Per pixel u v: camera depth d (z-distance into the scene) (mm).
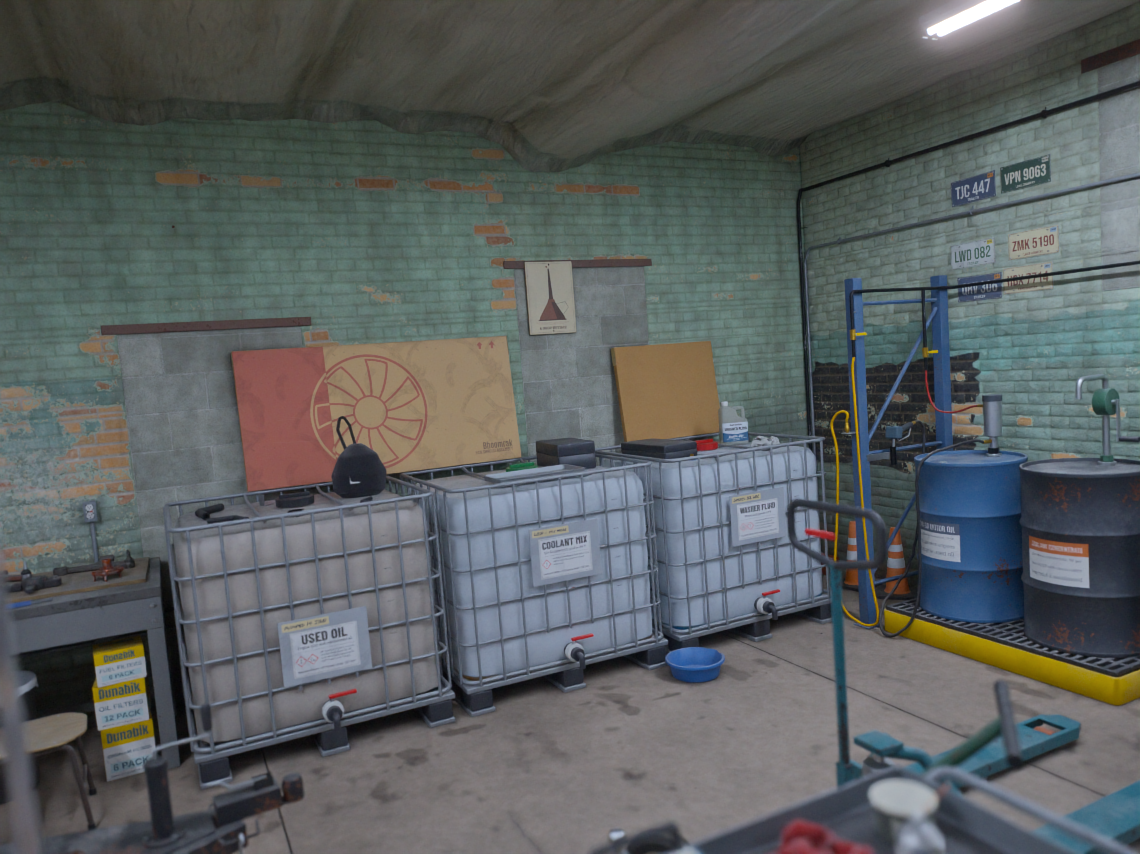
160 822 2530
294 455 4698
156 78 4031
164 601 4550
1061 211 4588
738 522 4833
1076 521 3943
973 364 5183
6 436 4200
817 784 3294
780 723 3852
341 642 3862
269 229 4699
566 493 4386
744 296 6168
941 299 5195
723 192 6044
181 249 4509
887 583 5648
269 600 3745
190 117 4490
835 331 6198
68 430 4316
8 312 4179
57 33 3551
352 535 3898
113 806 3546
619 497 4517
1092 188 4427
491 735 3956
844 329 6117
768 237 6240
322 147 4806
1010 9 3909
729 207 6075
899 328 5665
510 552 4253
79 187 4288
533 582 4278
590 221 5584
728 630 5174
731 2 3331
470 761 3709
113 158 4350
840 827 1606
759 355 6254
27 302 4213
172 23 3435
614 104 4321
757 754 3575
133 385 4437
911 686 4151
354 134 4887
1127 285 4321
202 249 4555
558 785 3440
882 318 5789
